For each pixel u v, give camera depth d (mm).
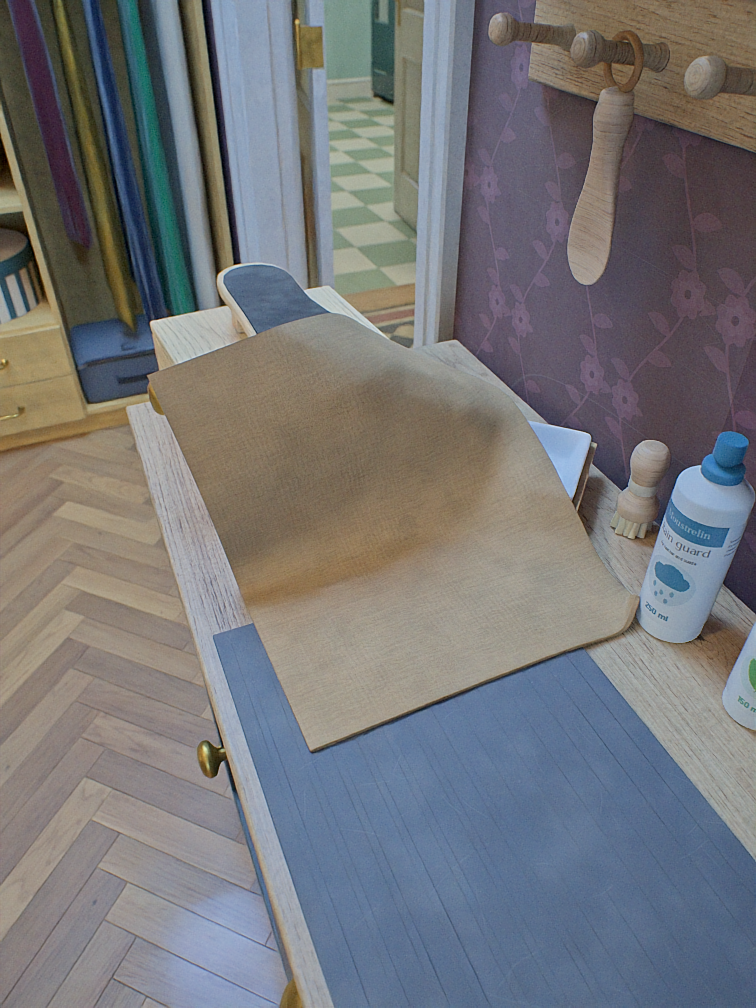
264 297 713
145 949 1233
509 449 681
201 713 1599
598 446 806
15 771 1489
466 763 508
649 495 665
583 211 647
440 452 653
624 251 691
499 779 499
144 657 1718
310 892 442
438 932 424
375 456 626
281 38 1757
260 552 635
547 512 668
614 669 576
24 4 1753
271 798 489
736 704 529
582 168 716
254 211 1971
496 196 869
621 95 566
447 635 592
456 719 536
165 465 785
